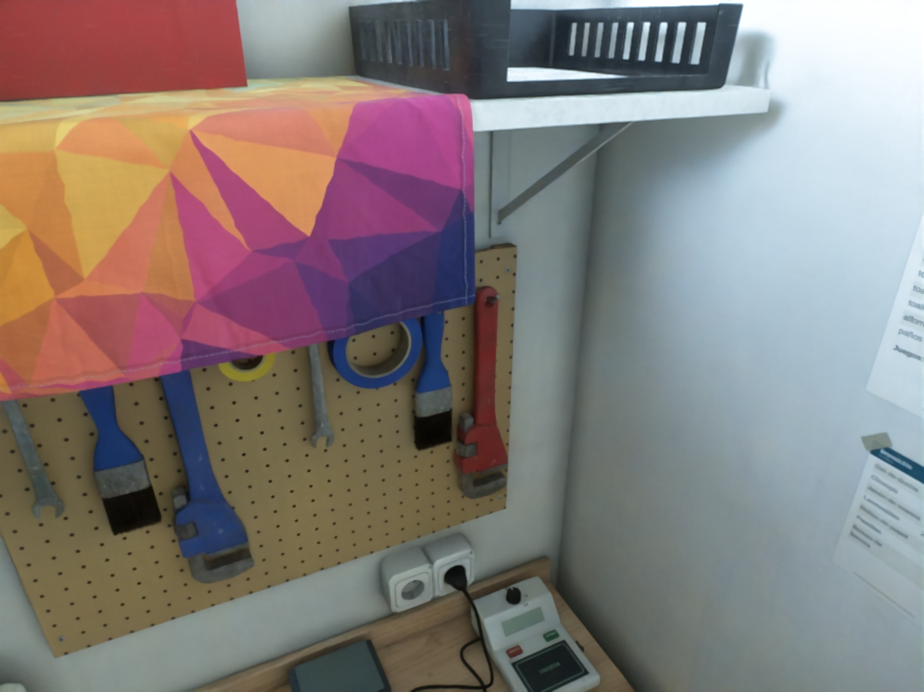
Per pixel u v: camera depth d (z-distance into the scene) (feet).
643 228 2.621
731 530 2.503
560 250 2.923
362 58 2.068
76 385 1.269
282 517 2.772
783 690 2.416
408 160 1.389
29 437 2.096
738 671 2.623
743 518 2.433
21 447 2.097
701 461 2.582
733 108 1.756
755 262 2.153
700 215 2.331
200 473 2.408
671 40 1.918
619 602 3.350
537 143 2.644
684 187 2.374
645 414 2.848
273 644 3.138
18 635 2.519
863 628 2.047
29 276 1.151
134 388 2.261
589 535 3.493
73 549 2.407
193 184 1.213
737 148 2.127
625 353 2.892
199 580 2.619
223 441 2.499
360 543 3.032
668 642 3.026
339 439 2.736
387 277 1.483
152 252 1.232
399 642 3.445
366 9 1.931
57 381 1.251
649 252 2.617
